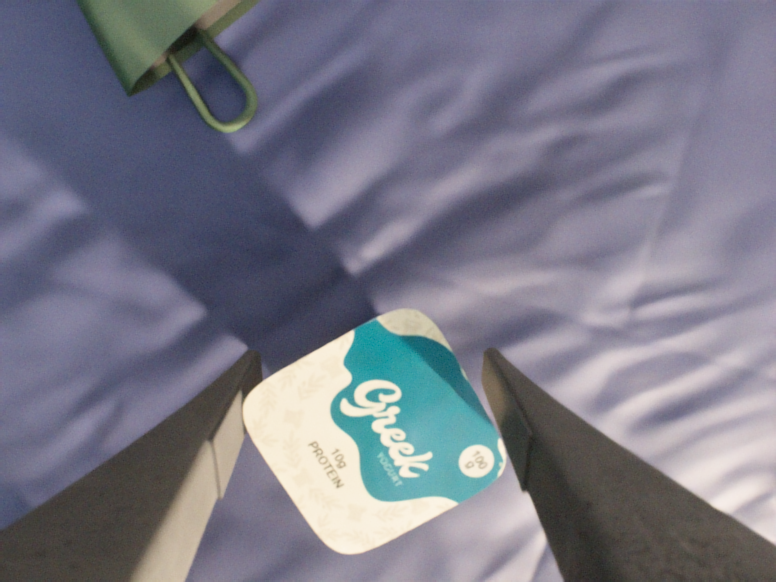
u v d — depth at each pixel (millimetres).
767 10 191
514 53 187
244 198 188
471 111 189
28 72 177
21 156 181
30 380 193
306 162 188
